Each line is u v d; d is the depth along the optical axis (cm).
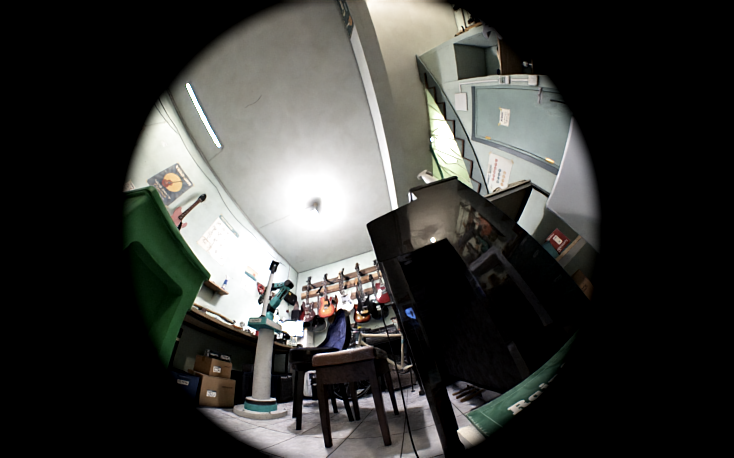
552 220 69.7
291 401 119.1
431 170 260.1
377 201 286.5
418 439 28.0
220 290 142.1
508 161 98.3
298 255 342.7
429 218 46.3
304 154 207.5
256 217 257.5
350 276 334.2
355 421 59.7
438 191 55.4
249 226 254.4
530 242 27.8
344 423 57.6
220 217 187.1
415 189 60.2
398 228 47.1
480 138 119.8
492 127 98.9
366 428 47.7
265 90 135.5
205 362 71.8
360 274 323.6
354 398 73.5
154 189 22.8
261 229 277.0
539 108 48.4
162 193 93.6
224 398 59.6
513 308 20.5
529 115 58.9
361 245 356.7
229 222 205.0
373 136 208.2
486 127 105.7
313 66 130.1
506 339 18.6
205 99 111.8
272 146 188.0
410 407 66.8
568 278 17.0
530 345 14.3
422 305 74.9
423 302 71.6
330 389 96.1
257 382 79.6
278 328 129.3
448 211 46.0
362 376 54.1
